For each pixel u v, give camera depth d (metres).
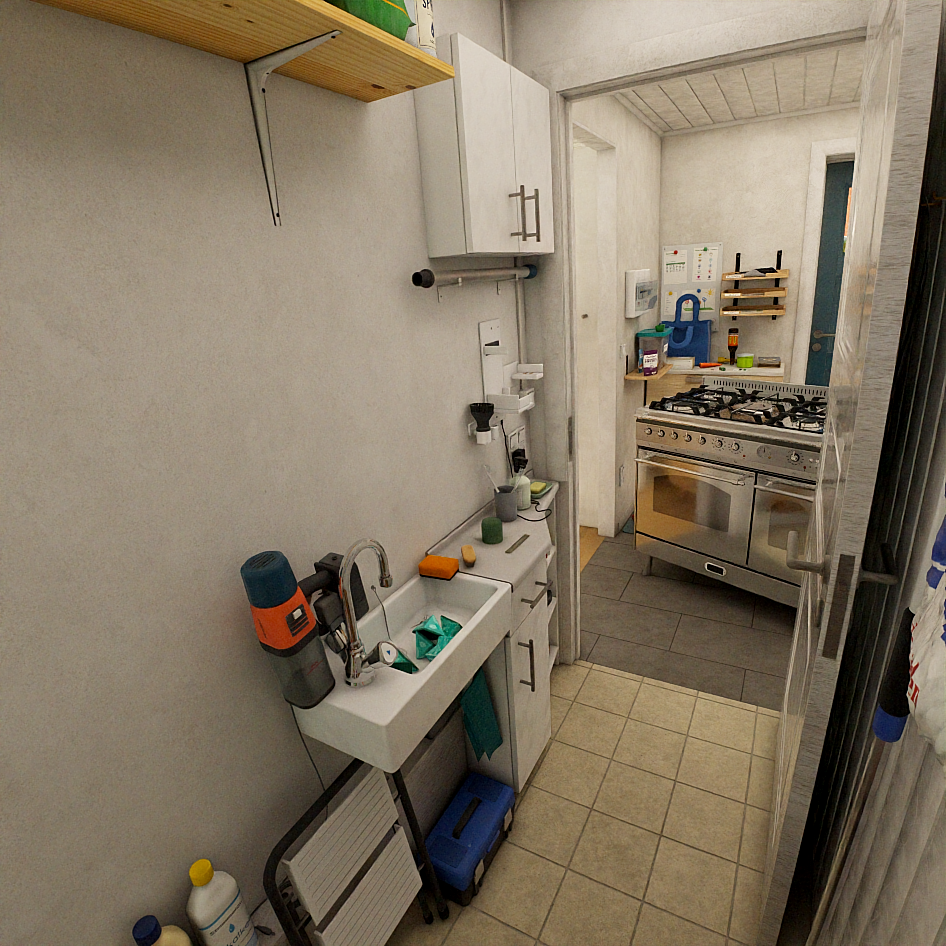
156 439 0.817
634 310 3.017
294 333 1.026
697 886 1.410
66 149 0.667
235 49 0.812
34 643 0.697
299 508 1.083
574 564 2.172
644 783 1.726
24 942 0.706
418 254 1.331
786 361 3.487
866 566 1.288
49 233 0.664
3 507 0.654
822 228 3.350
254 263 0.933
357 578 1.080
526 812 1.666
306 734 1.110
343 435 1.171
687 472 2.442
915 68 0.654
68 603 0.730
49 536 0.702
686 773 1.746
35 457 0.679
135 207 0.751
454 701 1.550
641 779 1.741
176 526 0.859
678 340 3.596
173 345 0.824
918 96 0.662
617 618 2.573
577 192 2.890
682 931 1.311
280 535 1.048
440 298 1.426
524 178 1.500
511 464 1.882
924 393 0.923
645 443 2.632
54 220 0.667
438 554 1.533
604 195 2.743
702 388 2.856
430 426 1.455
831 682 0.963
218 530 0.927
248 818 1.042
